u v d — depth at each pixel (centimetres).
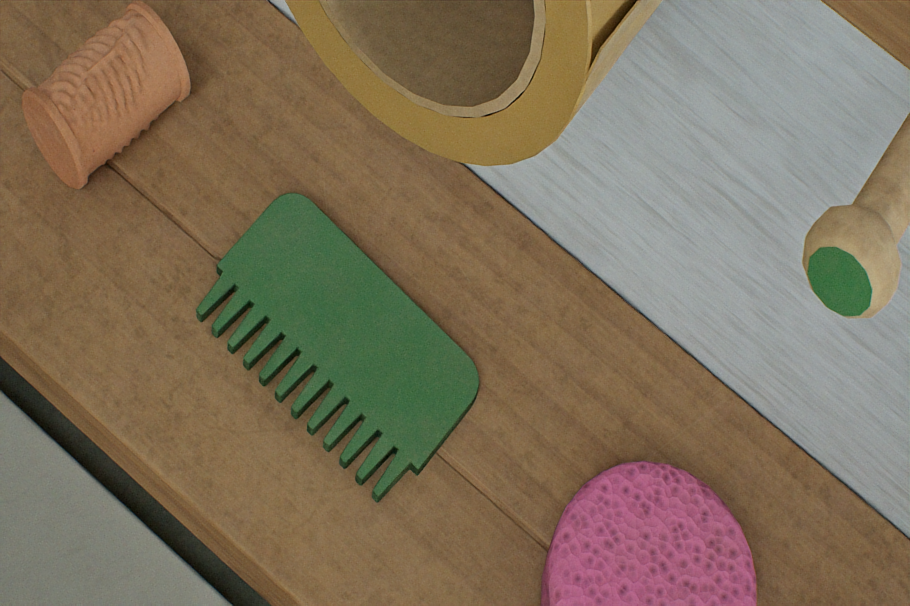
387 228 70.9
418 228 71.1
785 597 67.0
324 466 67.0
